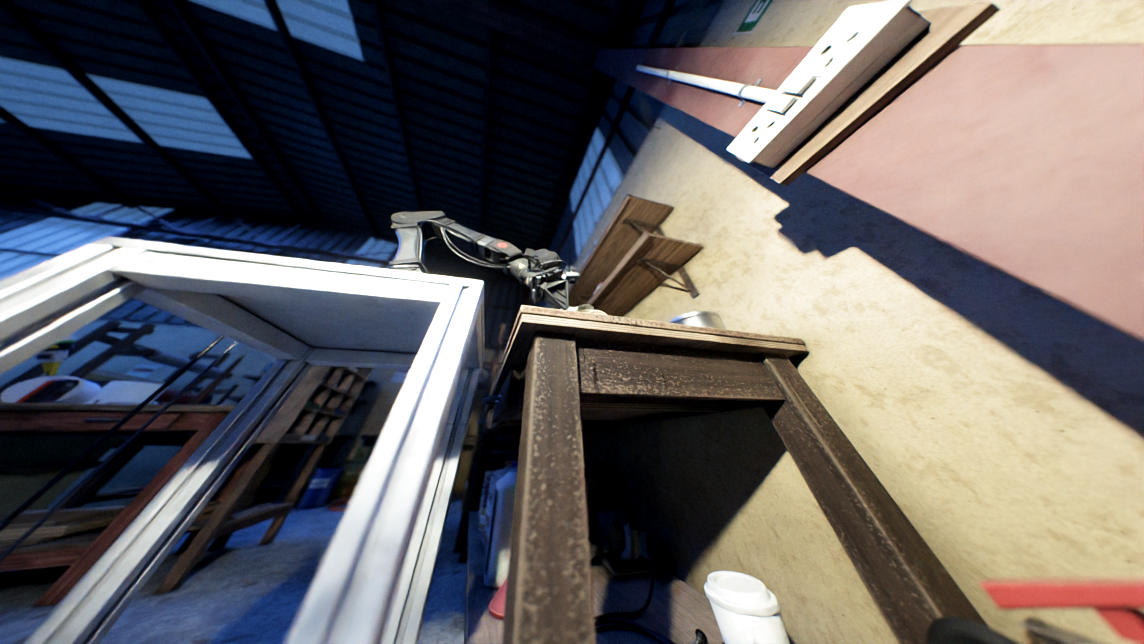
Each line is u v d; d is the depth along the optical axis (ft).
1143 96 0.545
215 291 0.880
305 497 7.442
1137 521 0.740
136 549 0.978
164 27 9.833
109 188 14.144
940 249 1.183
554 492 0.786
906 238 1.293
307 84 10.743
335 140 12.879
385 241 18.953
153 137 12.689
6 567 2.987
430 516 1.243
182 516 1.080
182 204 15.758
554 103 10.094
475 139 11.769
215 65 10.645
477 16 7.221
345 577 0.469
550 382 1.040
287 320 1.310
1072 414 0.850
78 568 3.082
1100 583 0.446
